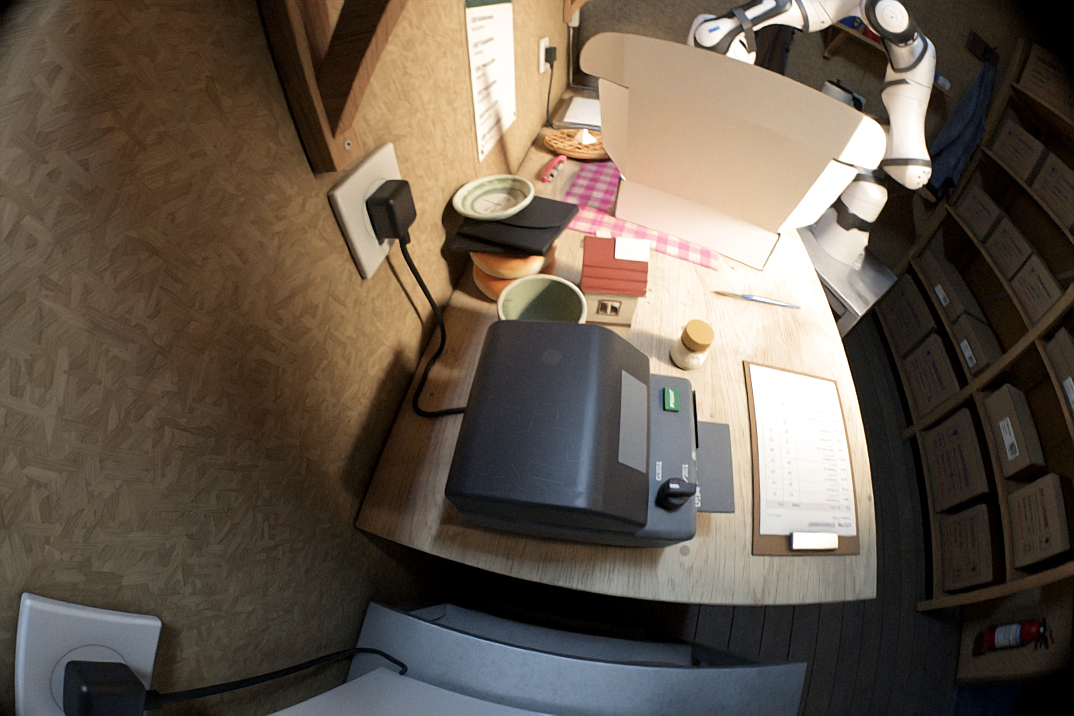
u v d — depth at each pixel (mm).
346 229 233
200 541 142
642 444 244
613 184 635
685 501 243
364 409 321
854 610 830
